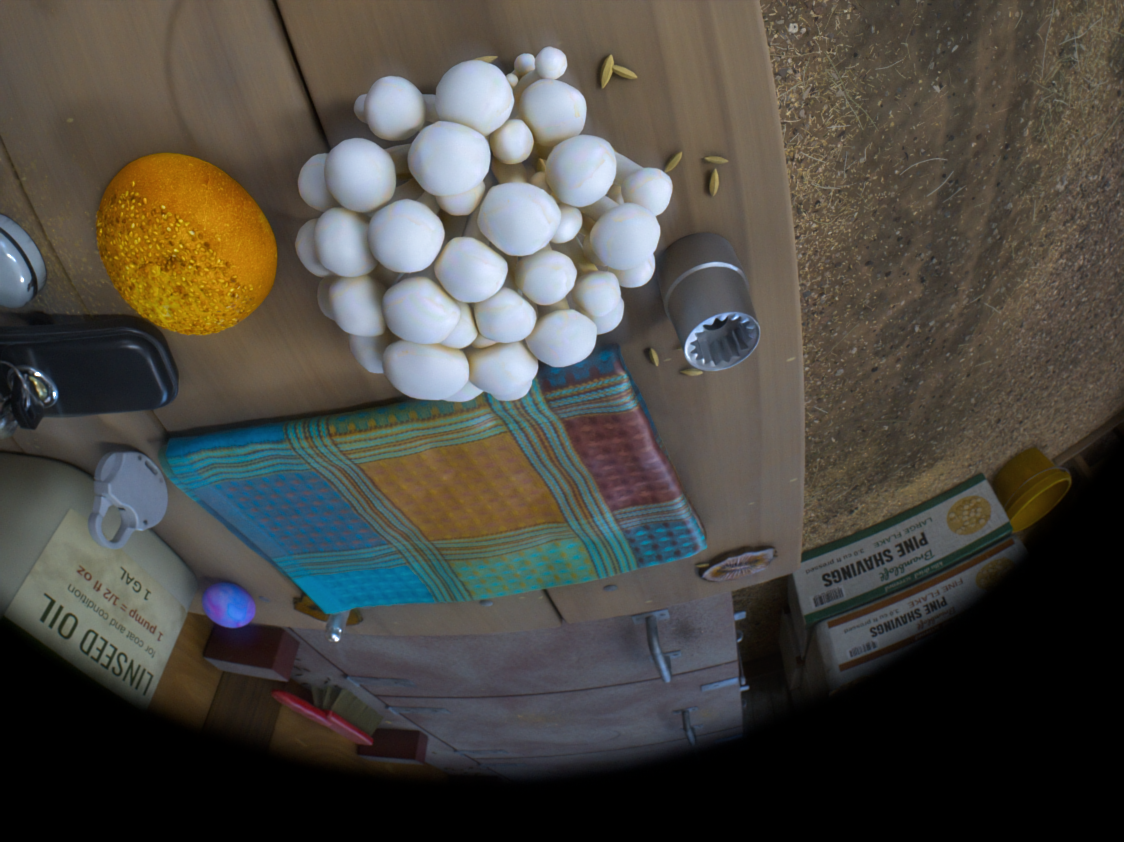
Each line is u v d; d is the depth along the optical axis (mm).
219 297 217
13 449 308
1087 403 1290
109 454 270
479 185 161
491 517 261
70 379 235
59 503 264
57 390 233
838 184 1172
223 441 257
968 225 1175
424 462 252
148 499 268
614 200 198
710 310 192
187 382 269
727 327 203
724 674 504
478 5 221
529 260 165
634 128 226
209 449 257
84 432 290
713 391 249
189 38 231
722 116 223
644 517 254
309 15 226
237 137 238
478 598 272
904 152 1149
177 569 300
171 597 279
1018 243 1176
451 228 190
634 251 160
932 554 1173
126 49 234
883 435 1315
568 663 495
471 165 154
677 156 224
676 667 496
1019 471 1269
